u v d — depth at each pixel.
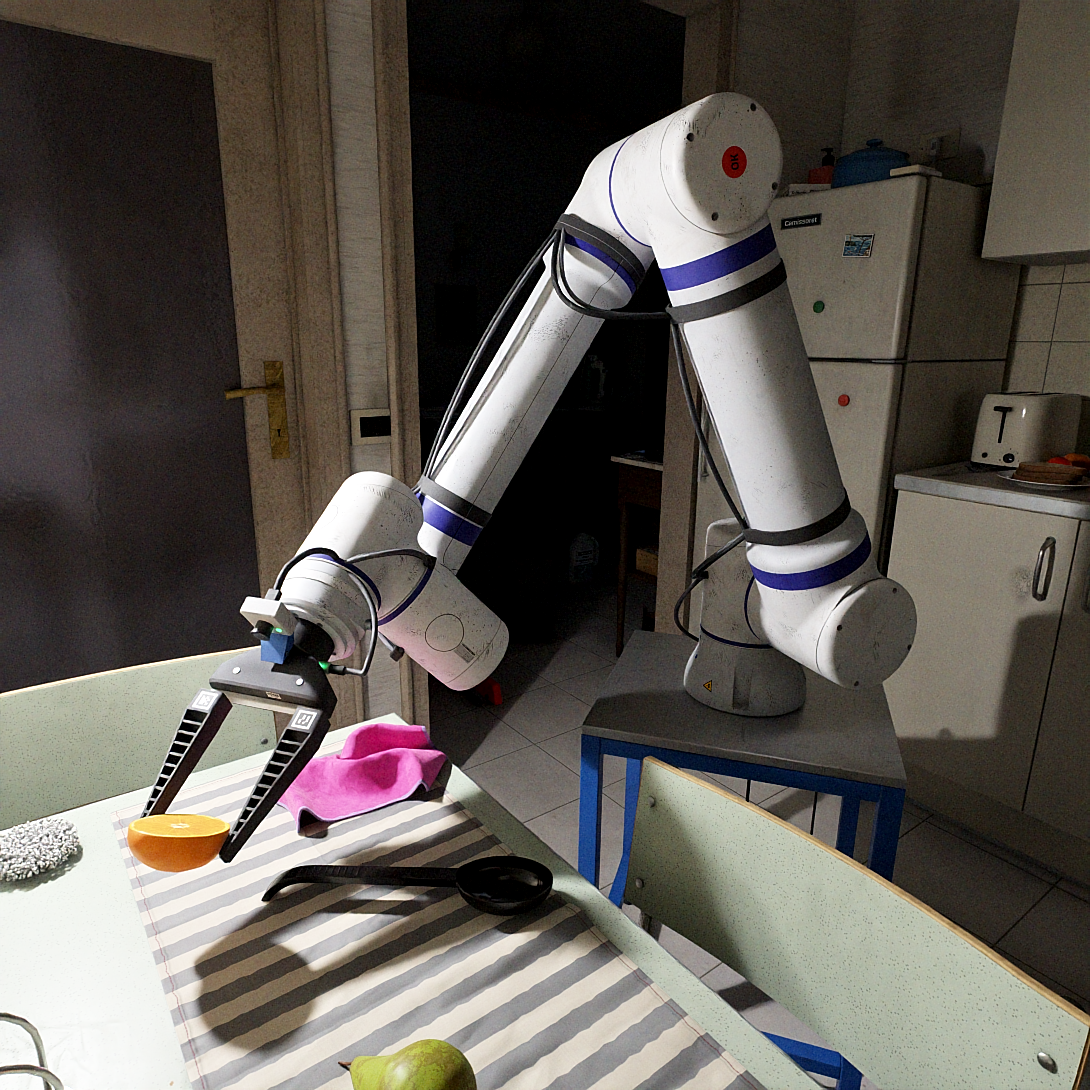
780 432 0.895
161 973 0.569
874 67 2.364
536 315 0.932
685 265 0.833
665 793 0.732
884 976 0.579
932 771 1.932
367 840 0.722
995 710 1.783
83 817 0.754
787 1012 1.414
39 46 1.306
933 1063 0.545
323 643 0.706
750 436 0.907
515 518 5.207
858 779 1.042
